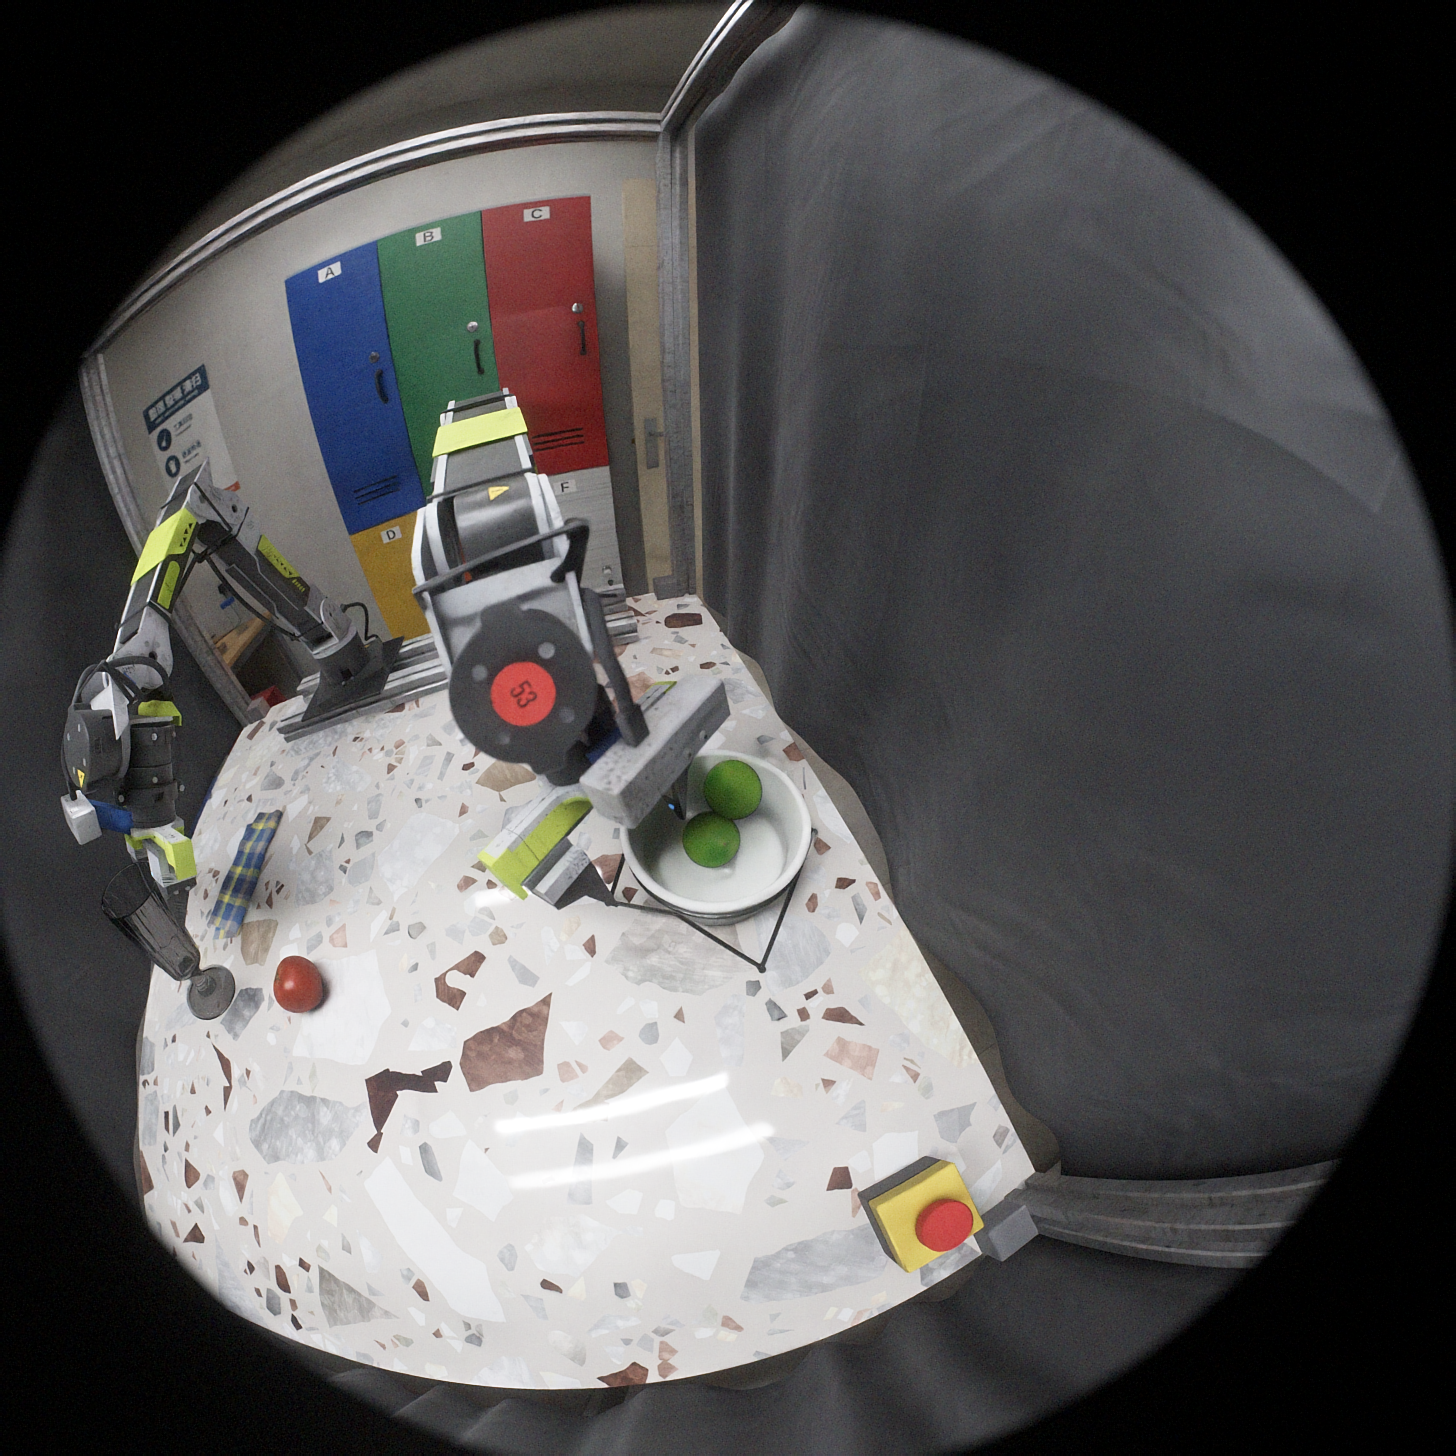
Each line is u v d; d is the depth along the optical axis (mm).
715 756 419
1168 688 128
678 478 656
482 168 457
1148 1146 125
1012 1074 261
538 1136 249
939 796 330
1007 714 239
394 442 848
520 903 402
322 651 527
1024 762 224
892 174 112
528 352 824
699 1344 123
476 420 247
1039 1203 153
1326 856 59
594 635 174
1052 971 235
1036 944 247
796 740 1668
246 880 367
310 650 515
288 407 793
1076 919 210
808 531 392
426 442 893
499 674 153
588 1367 95
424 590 145
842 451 309
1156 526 111
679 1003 342
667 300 428
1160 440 93
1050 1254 114
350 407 709
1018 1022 271
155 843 166
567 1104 272
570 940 379
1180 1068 114
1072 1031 208
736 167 216
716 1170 240
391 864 420
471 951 361
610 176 633
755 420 430
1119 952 178
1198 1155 83
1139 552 124
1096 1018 188
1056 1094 208
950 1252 165
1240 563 80
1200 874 127
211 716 499
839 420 293
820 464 336
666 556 1734
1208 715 113
